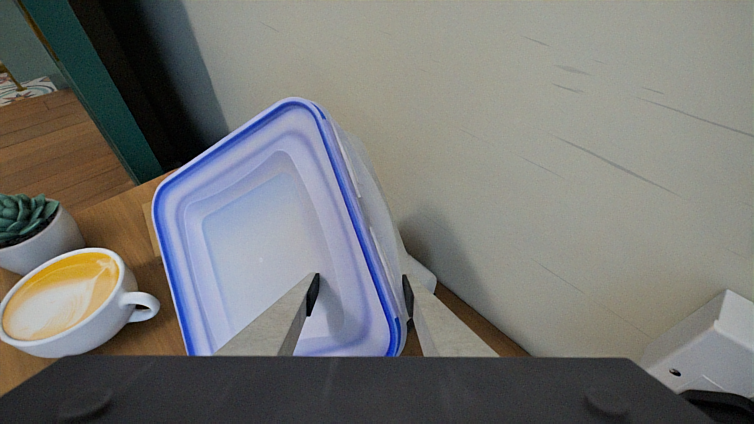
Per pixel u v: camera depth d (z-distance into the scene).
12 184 1.603
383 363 0.063
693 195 0.186
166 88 1.020
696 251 0.198
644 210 0.208
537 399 0.055
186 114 0.996
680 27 0.157
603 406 0.051
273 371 0.060
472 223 0.327
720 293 0.197
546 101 0.218
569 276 0.274
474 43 0.234
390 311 0.164
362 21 0.301
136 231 0.466
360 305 0.176
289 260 0.199
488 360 0.065
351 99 0.370
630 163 0.200
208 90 0.727
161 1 0.665
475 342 0.117
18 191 1.570
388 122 0.344
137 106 1.358
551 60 0.204
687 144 0.176
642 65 0.174
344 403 0.052
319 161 0.187
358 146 0.248
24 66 2.048
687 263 0.205
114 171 1.682
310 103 0.183
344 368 0.061
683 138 0.176
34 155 1.761
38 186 1.596
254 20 0.438
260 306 0.208
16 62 2.016
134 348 0.354
